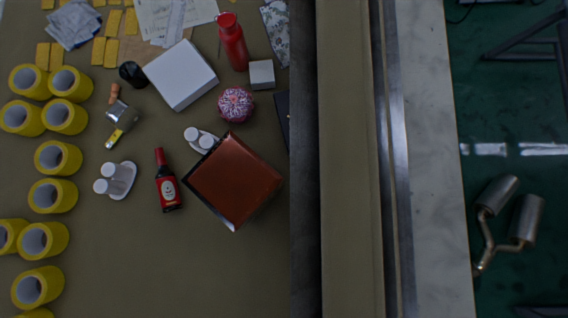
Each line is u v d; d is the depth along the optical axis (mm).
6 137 877
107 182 748
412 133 865
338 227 498
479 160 1702
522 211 1533
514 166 1693
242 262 807
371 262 482
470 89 1777
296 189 562
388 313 543
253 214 616
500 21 1852
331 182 520
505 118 1743
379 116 606
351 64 536
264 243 815
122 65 838
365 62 547
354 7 558
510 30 1840
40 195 807
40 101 895
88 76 907
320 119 569
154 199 839
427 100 882
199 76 846
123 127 838
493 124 1738
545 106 1752
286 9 925
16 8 952
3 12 950
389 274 551
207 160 574
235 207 558
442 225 819
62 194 785
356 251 481
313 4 666
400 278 538
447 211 825
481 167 1695
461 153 1710
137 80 847
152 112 884
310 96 618
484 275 1594
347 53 541
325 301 508
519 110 1750
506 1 1875
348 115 521
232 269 804
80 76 845
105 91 898
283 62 899
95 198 842
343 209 498
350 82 530
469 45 1826
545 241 1620
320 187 560
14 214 837
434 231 816
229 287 796
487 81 1784
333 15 564
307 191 578
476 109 1755
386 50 615
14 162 864
